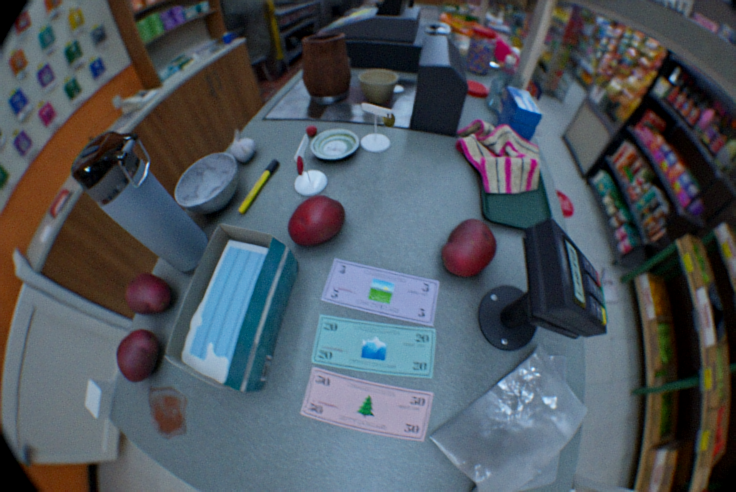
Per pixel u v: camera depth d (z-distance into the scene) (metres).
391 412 0.255
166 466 0.172
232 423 0.232
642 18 0.134
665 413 0.630
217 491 0.172
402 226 0.393
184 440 0.204
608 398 0.924
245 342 0.222
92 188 0.140
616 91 1.185
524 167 0.400
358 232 0.386
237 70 1.481
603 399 0.928
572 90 3.263
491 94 0.665
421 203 0.418
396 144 0.498
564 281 0.153
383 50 0.651
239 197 0.421
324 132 0.481
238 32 1.949
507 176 0.419
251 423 0.236
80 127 0.612
